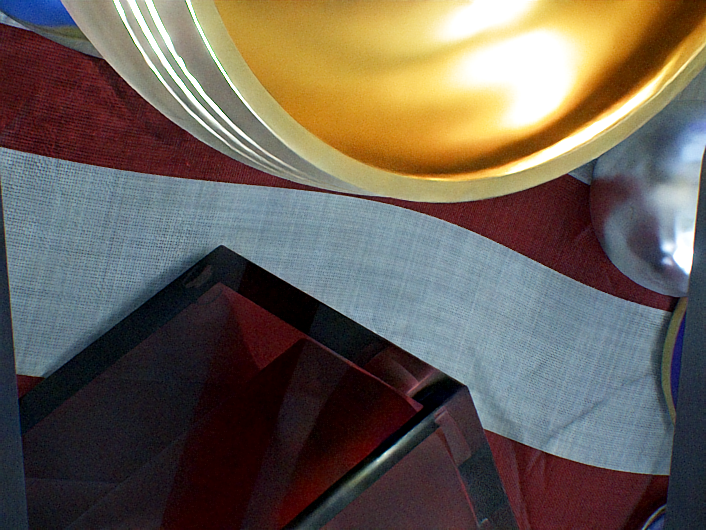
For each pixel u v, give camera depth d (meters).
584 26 0.306
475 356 0.418
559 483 0.452
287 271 0.375
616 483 0.466
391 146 0.290
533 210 0.413
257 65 0.293
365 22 0.307
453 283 0.406
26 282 0.337
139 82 0.246
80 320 0.347
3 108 0.322
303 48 0.300
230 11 0.295
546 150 0.275
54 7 0.288
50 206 0.335
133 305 0.354
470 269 0.407
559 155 0.273
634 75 0.290
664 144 0.393
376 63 0.304
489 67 0.306
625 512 0.473
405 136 0.293
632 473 0.469
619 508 0.471
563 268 0.426
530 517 0.450
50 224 0.336
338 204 0.377
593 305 0.437
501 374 0.425
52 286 0.341
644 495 0.475
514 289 0.418
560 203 0.418
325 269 0.381
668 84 0.281
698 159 0.390
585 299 0.435
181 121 0.251
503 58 0.306
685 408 0.099
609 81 0.294
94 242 0.343
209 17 0.226
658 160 0.392
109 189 0.341
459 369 0.416
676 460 0.102
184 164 0.350
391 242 0.390
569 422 0.447
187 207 0.354
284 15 0.301
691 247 0.392
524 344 0.427
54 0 0.287
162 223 0.351
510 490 0.442
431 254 0.398
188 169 0.351
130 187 0.344
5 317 0.098
